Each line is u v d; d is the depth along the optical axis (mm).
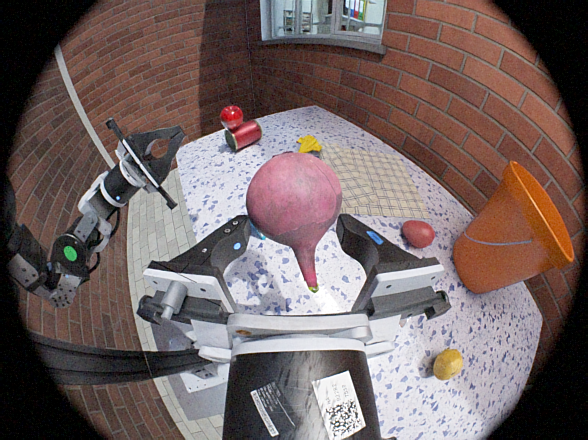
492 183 383
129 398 346
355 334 52
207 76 1313
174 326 516
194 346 434
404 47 408
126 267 1064
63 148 517
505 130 265
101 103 794
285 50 949
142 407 368
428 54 354
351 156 587
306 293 326
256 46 1179
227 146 629
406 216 435
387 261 90
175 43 880
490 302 263
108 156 1161
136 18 466
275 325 53
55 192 441
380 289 72
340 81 779
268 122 748
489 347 193
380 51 480
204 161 575
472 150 413
